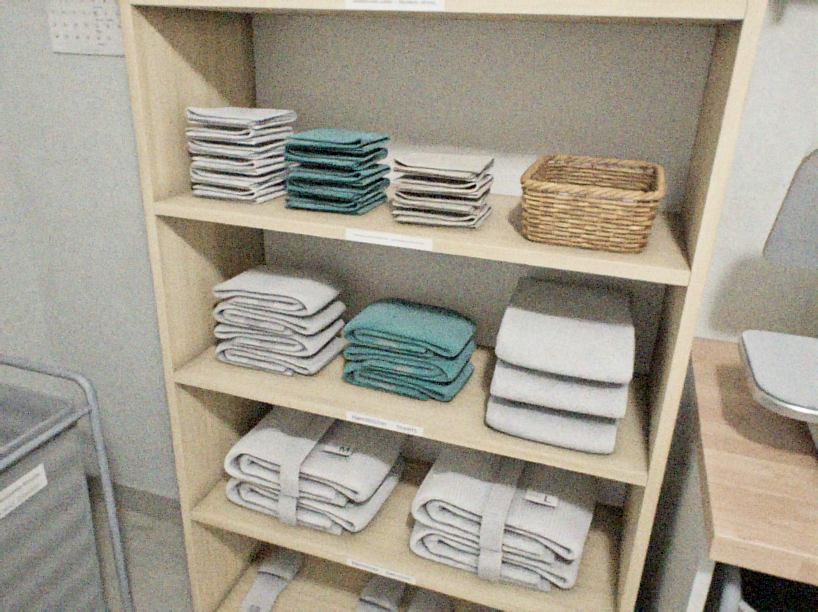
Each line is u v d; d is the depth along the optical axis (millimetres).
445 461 1416
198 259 1344
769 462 932
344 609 1651
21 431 1458
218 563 1613
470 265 1430
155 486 2045
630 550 1153
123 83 1567
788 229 931
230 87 1358
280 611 1639
